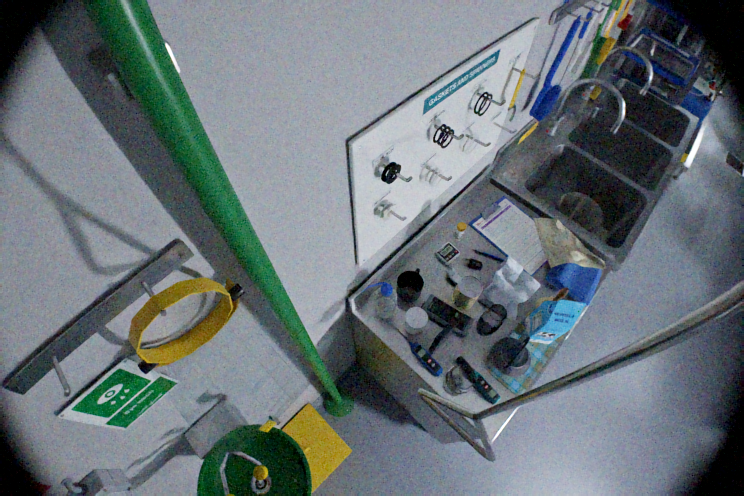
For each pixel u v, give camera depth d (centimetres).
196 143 31.1
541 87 133.5
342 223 83.7
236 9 35.3
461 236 135.1
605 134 186.4
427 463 177.0
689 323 10.7
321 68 49.6
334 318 123.3
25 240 33.0
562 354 203.4
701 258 233.7
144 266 48.1
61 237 36.2
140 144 37.1
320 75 50.3
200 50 35.5
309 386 156.9
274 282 56.9
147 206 42.7
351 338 158.1
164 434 83.2
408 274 125.2
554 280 127.2
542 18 93.4
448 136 85.4
